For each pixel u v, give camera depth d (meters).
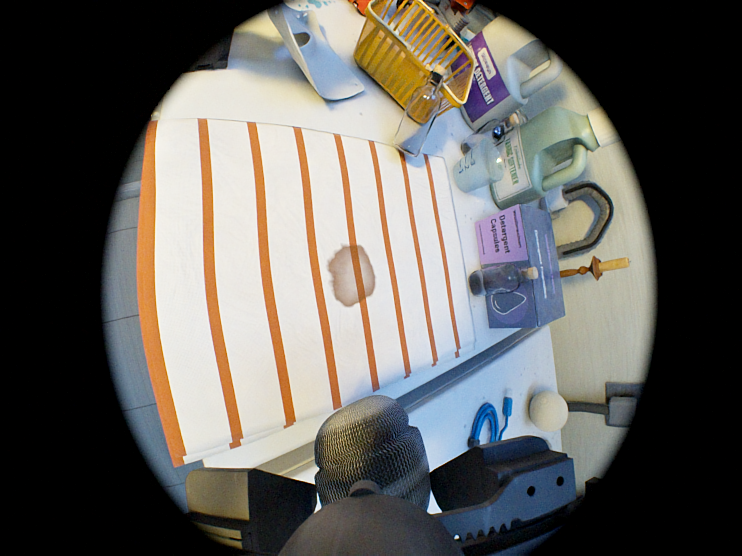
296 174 0.258
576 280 0.582
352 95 0.304
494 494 0.078
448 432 0.339
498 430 0.384
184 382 0.186
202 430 0.189
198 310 0.198
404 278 0.322
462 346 0.366
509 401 0.406
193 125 0.201
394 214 0.324
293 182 0.256
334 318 0.265
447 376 0.403
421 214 0.351
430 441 0.321
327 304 0.262
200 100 0.212
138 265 0.177
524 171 0.397
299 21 0.273
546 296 0.363
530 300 0.348
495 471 0.078
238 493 0.081
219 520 0.076
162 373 0.178
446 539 0.050
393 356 0.299
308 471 0.237
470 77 0.328
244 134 0.232
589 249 0.497
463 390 0.364
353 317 0.277
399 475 0.124
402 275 0.321
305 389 0.240
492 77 0.371
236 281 0.218
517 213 0.353
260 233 0.233
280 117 0.256
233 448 0.201
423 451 0.152
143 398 0.820
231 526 0.073
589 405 0.554
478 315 0.400
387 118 0.340
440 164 0.385
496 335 0.422
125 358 0.799
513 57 0.338
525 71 0.368
